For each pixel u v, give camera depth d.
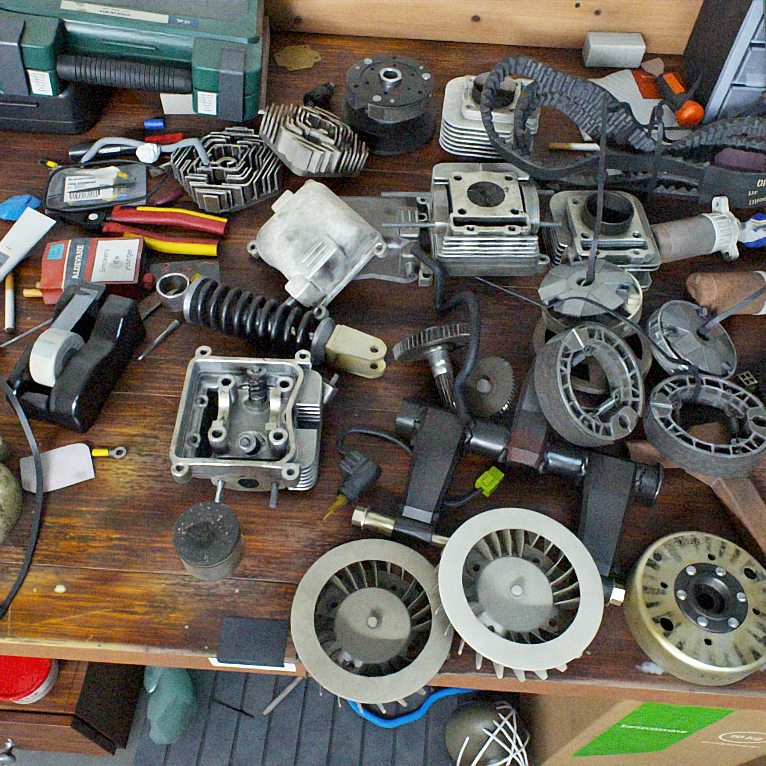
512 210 0.745
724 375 0.708
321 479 0.657
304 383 0.660
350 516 0.637
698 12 1.004
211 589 0.598
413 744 1.356
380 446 0.678
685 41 1.038
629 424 0.644
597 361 0.699
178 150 0.855
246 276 0.792
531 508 0.646
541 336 0.716
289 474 0.609
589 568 0.563
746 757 1.029
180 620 0.583
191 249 0.796
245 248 0.816
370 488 0.653
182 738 1.352
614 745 1.036
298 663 0.568
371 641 0.567
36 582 0.597
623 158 0.810
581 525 0.607
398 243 0.764
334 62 1.023
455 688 1.402
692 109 0.933
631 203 0.762
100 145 0.877
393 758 1.345
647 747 1.028
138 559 0.611
